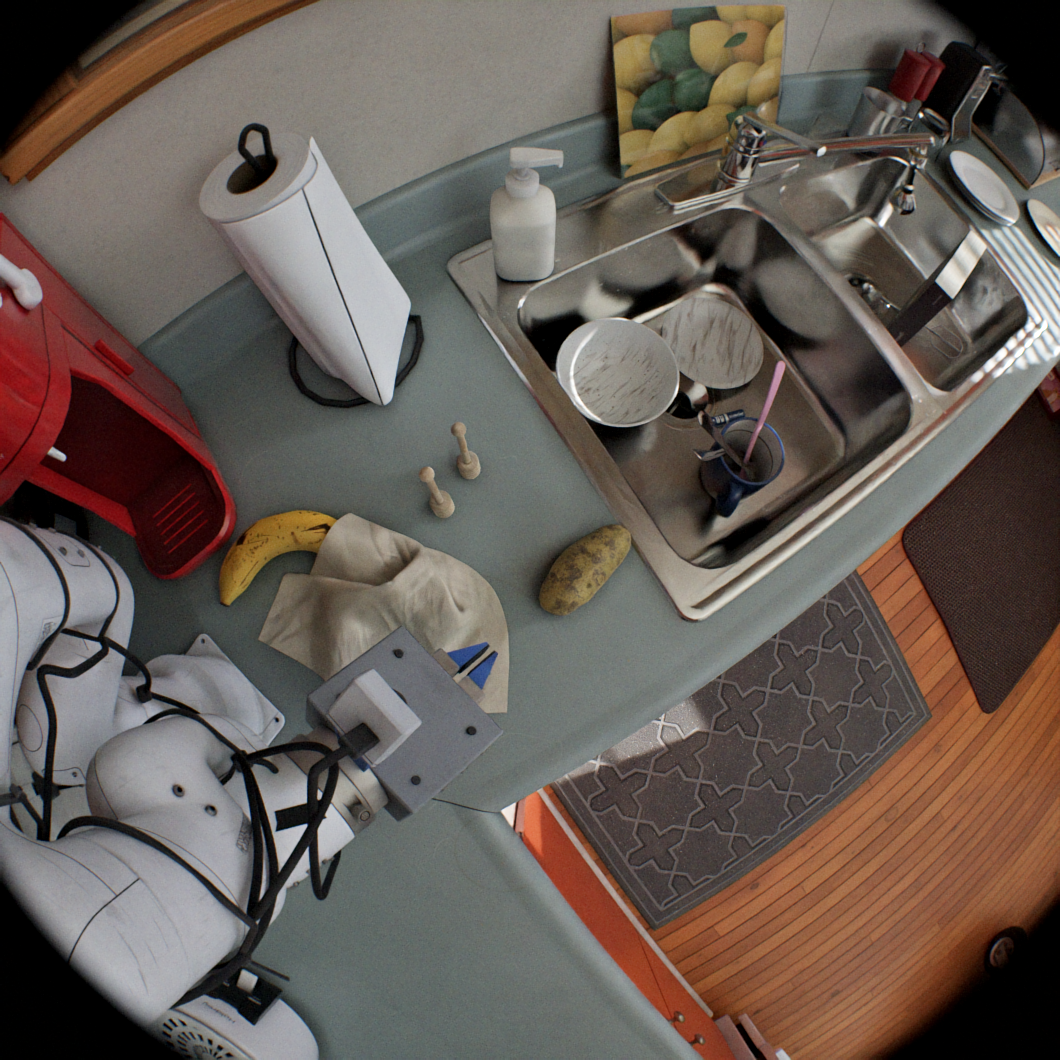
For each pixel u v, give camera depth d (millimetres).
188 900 157
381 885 485
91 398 398
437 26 392
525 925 476
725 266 790
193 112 337
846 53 634
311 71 373
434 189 588
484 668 442
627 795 1275
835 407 760
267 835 244
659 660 542
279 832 294
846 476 599
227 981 383
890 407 652
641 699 533
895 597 1389
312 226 377
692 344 800
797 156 607
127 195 364
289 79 368
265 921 199
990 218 710
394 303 559
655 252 695
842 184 751
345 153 490
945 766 1267
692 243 718
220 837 212
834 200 789
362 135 480
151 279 470
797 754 1291
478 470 577
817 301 680
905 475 588
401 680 392
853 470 606
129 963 103
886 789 1262
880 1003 1062
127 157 329
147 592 552
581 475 584
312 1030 427
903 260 865
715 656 542
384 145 508
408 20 371
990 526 1428
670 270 755
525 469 586
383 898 481
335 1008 439
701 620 549
